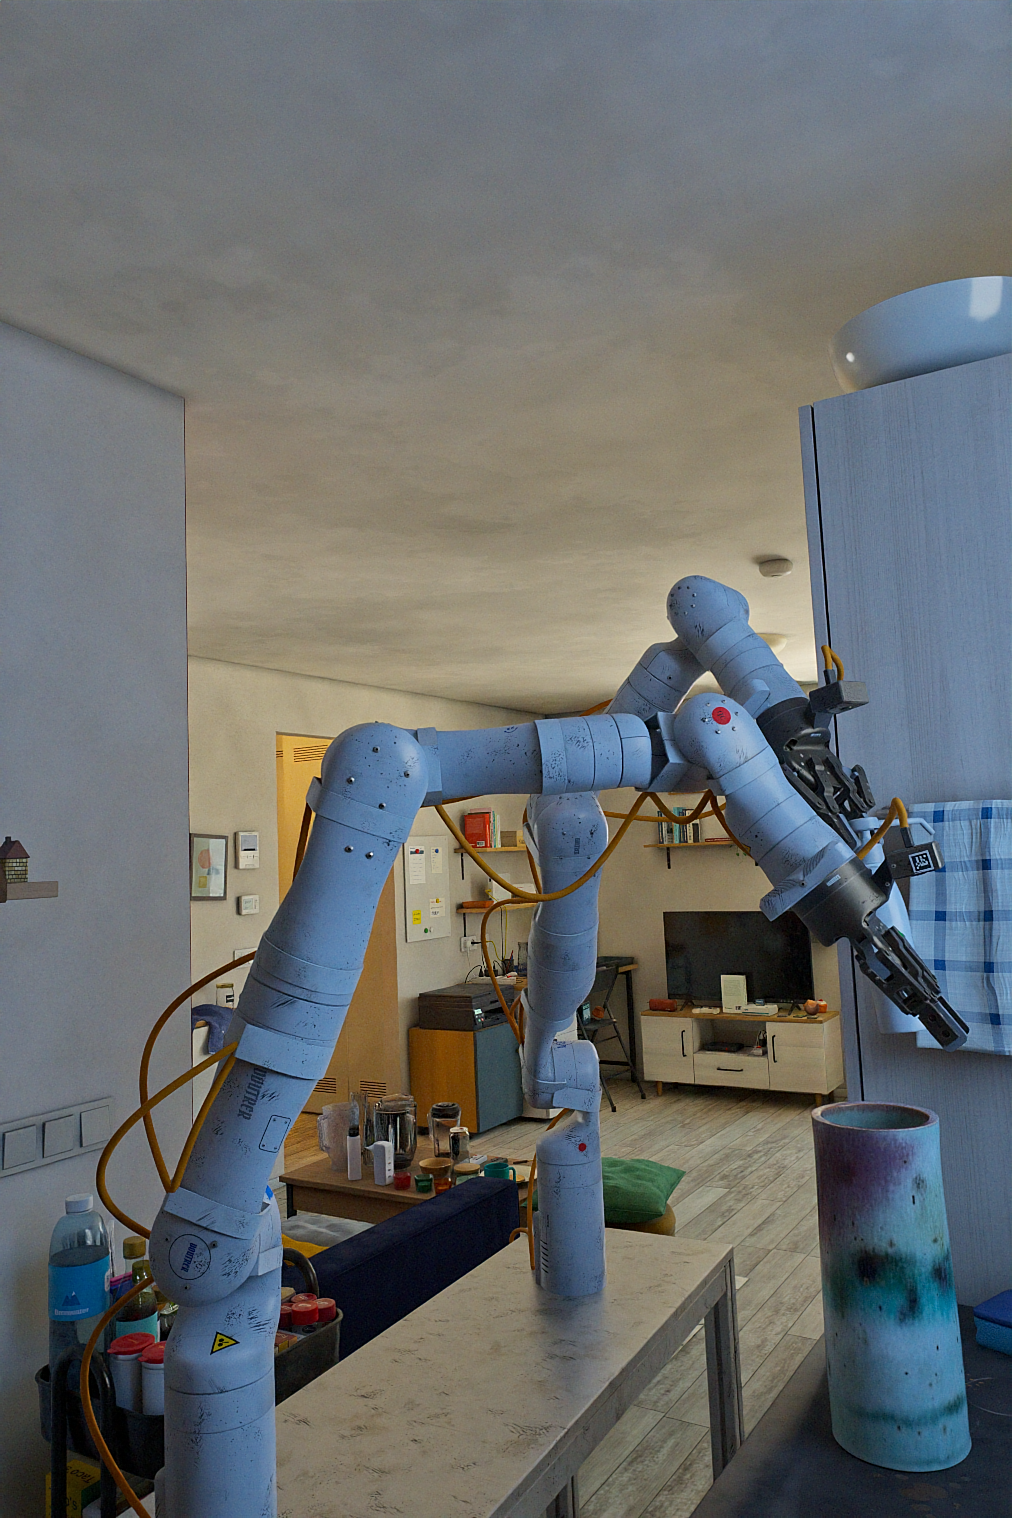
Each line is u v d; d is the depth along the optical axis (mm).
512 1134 5857
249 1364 921
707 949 6659
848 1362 1031
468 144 1452
